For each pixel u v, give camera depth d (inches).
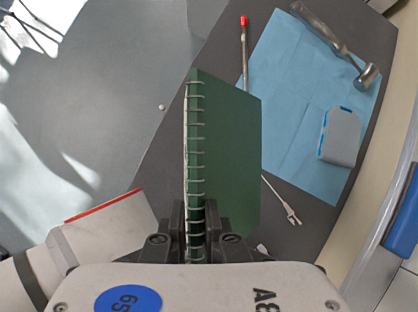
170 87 55.65
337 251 18.38
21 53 54.60
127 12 55.52
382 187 16.62
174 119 20.23
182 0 55.93
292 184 20.45
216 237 5.24
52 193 54.62
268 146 20.41
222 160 7.47
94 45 55.23
